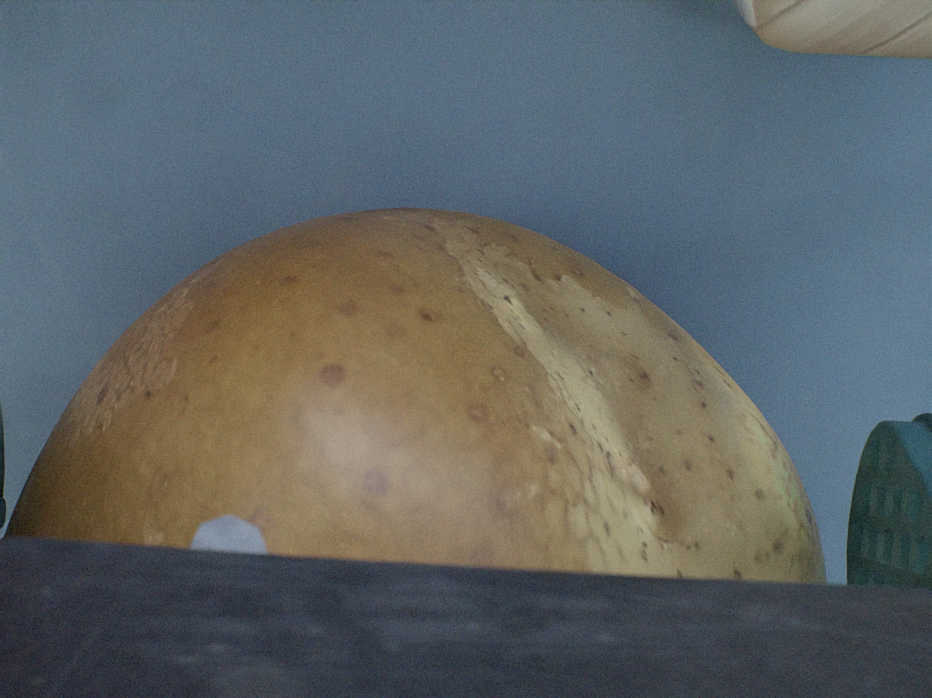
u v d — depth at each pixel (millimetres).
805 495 148
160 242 171
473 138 167
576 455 127
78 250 172
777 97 165
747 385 177
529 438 123
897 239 171
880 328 175
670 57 163
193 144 167
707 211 170
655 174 168
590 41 163
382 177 168
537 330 135
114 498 126
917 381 177
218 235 171
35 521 135
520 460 122
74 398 140
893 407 178
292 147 167
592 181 168
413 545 117
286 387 120
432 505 118
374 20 162
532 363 129
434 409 120
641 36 162
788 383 177
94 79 165
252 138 167
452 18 162
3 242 172
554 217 170
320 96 165
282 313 124
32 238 171
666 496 134
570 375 134
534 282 140
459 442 120
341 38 163
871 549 140
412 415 119
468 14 162
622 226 170
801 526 144
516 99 165
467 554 119
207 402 122
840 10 83
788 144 167
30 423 180
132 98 165
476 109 166
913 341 175
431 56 163
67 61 164
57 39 163
